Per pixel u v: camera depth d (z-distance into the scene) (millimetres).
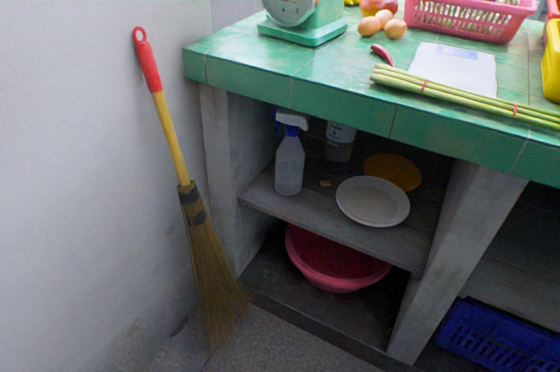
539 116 565
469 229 725
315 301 1234
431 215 1024
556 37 641
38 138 581
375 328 1167
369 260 1370
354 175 1149
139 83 730
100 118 675
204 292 1032
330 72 703
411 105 614
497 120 587
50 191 633
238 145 959
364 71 714
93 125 666
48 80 563
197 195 883
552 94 637
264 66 712
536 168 572
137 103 744
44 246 659
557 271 891
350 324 1175
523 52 839
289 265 1343
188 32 806
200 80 799
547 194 1114
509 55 819
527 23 1024
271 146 1159
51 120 590
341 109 677
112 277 857
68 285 742
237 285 1159
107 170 733
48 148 602
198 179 1050
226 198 1043
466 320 1023
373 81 680
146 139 803
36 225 630
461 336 1157
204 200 1121
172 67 799
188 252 1140
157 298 1067
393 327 1172
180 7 759
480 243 731
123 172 775
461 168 931
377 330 1163
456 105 621
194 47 775
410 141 648
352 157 1219
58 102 590
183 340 1215
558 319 790
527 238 971
